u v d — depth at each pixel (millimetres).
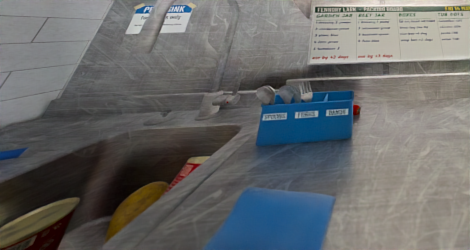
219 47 560
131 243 178
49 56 478
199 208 213
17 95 433
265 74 539
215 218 201
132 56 535
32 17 454
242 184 246
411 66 576
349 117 356
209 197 227
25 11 444
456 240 176
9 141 364
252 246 171
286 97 357
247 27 589
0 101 413
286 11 618
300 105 355
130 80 511
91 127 413
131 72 519
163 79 517
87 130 400
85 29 540
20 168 283
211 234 185
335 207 212
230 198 225
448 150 307
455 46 599
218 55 551
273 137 331
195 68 533
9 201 264
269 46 571
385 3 653
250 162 287
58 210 277
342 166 275
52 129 407
